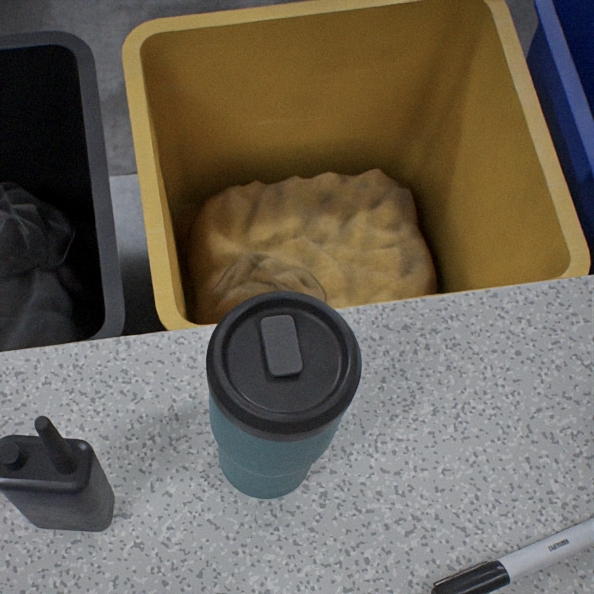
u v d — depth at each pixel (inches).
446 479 22.37
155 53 35.84
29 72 35.95
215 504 22.15
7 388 23.37
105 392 23.31
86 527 21.16
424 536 21.82
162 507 22.13
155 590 21.36
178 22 35.14
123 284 44.14
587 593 21.30
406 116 41.75
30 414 23.09
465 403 23.14
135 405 23.17
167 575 21.49
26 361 23.66
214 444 22.75
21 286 39.22
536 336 23.85
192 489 22.30
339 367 16.37
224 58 36.72
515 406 23.10
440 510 22.07
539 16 35.11
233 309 16.54
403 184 46.04
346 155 43.77
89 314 41.31
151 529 21.92
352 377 15.97
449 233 41.55
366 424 22.93
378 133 42.58
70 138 39.77
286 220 40.74
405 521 21.96
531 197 33.45
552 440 22.74
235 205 41.04
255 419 15.78
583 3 37.04
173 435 22.85
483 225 37.81
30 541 21.83
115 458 22.62
